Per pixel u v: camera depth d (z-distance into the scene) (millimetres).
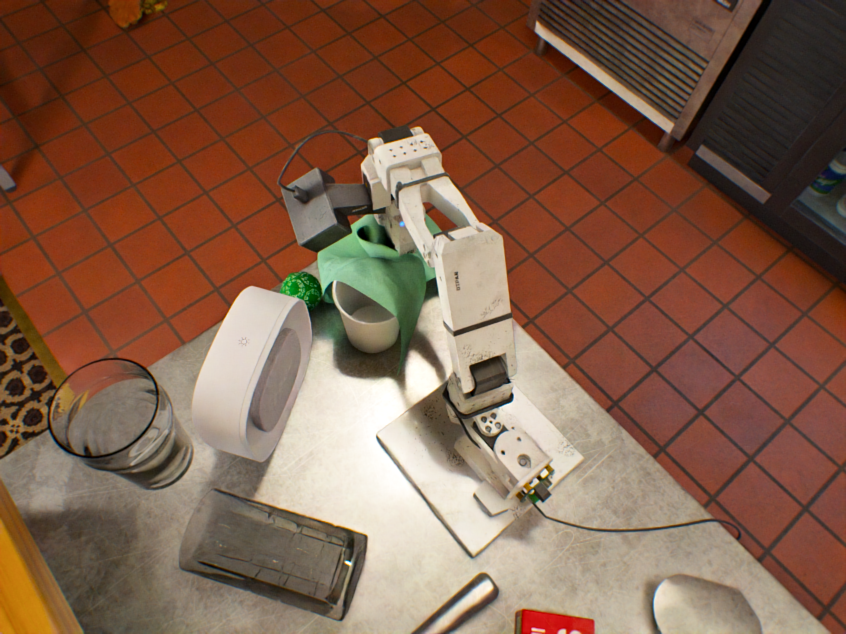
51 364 1616
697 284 1803
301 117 2048
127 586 596
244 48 2188
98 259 1768
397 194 556
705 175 1978
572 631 560
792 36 1504
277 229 1839
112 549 611
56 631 392
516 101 2118
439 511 627
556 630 560
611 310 1752
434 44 2234
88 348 1641
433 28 2273
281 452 661
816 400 1648
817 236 1704
